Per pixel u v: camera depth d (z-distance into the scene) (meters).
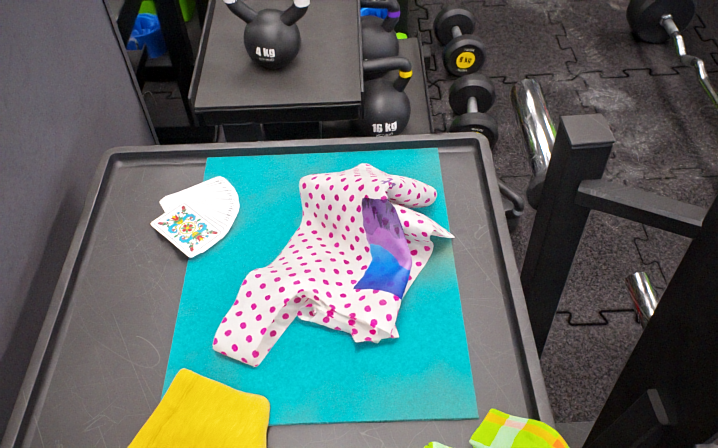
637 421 0.905
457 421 0.622
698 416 0.789
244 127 1.198
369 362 0.662
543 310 1.011
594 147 0.761
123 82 1.098
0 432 0.703
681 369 0.821
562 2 2.650
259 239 0.774
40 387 0.661
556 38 2.495
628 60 2.385
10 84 0.748
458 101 2.172
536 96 0.975
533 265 0.943
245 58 1.230
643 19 2.353
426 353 0.666
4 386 0.712
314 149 0.864
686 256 0.788
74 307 0.728
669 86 2.279
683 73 2.321
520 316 0.673
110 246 0.783
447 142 0.858
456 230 0.775
